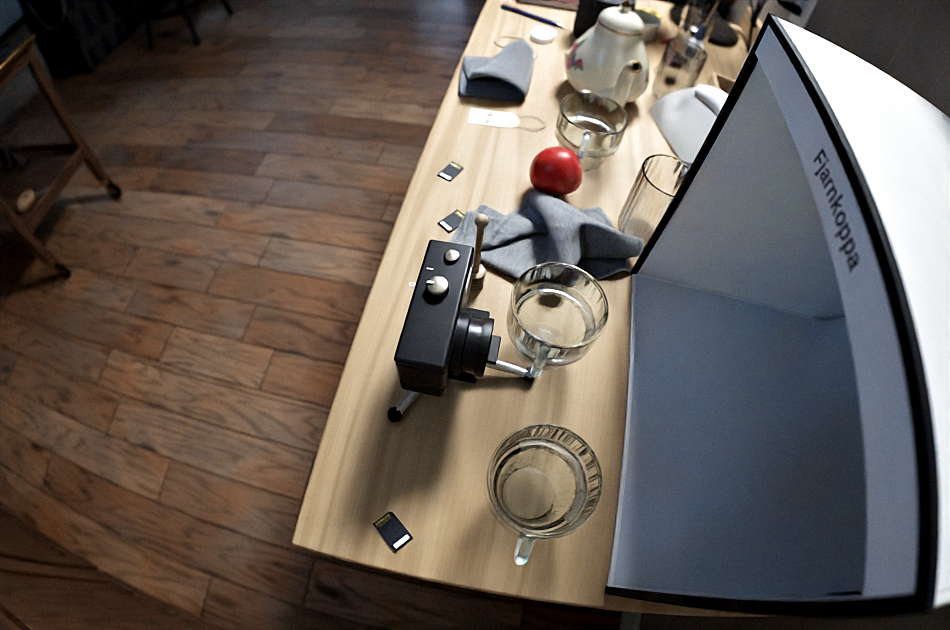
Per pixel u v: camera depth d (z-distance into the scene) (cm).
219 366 124.2
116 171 159.4
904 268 13.3
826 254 40.3
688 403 44.2
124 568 96.8
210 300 133.6
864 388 14.0
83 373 120.3
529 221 52.6
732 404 44.3
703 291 50.3
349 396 43.6
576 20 72.1
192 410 118.0
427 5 221.3
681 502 39.7
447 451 41.7
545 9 80.2
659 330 47.7
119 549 98.9
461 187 56.0
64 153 128.4
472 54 70.3
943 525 9.0
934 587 8.0
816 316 49.4
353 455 41.1
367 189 155.3
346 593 100.3
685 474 40.9
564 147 51.7
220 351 126.3
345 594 100.2
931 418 10.5
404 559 37.3
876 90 20.3
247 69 190.3
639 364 45.9
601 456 42.0
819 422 43.5
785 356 47.1
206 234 144.9
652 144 62.1
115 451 110.8
